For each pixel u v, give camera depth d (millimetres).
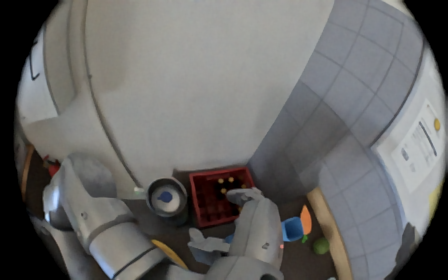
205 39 315
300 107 524
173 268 59
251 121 638
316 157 456
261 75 460
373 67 209
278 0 249
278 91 540
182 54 328
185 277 53
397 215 110
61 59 106
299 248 309
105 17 143
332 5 243
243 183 951
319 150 444
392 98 170
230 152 791
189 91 429
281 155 645
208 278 50
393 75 148
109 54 231
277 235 95
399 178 139
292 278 225
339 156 363
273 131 698
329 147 403
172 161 695
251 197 159
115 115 381
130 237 58
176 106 456
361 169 280
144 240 67
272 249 78
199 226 608
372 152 248
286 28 331
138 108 404
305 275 229
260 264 59
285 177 615
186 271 59
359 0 126
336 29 285
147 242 67
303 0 245
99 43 188
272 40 360
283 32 341
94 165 90
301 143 528
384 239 116
